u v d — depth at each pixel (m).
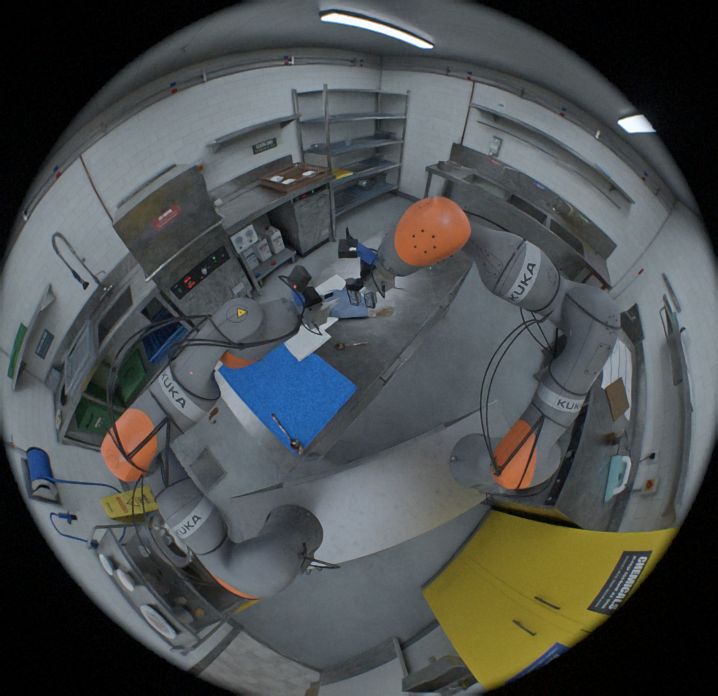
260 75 0.783
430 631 0.674
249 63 0.575
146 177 0.868
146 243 0.882
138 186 0.860
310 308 0.495
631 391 0.751
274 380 0.826
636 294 1.023
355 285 0.571
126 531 0.696
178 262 1.179
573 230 1.600
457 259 1.152
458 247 0.359
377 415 1.651
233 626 0.588
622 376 0.805
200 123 0.870
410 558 1.139
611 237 1.209
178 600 0.429
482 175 1.989
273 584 0.284
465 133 1.673
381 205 2.973
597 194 1.037
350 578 1.061
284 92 1.110
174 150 0.898
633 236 0.911
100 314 1.062
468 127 1.577
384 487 0.761
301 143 1.761
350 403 0.797
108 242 0.908
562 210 1.552
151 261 0.987
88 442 0.950
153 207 0.775
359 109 1.818
